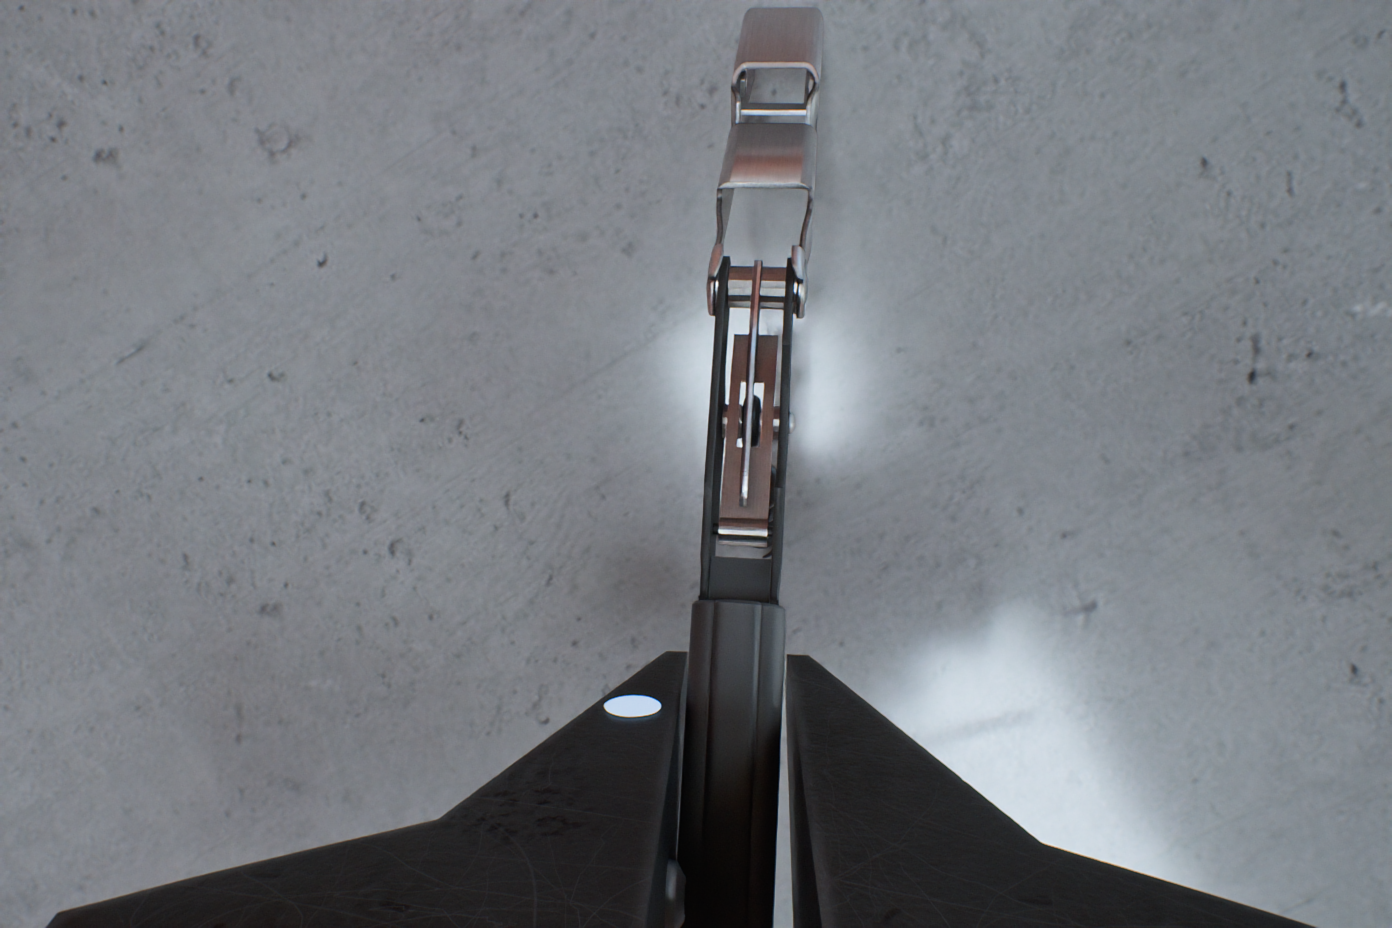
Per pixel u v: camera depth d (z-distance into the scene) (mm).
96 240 179
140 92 175
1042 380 164
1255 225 159
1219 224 159
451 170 171
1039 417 165
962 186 163
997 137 162
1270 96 157
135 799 187
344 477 178
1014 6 160
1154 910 75
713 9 164
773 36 147
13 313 181
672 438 171
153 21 174
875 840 83
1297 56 156
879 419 167
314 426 178
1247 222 159
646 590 174
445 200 172
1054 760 170
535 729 179
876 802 89
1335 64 156
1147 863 170
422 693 180
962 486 167
